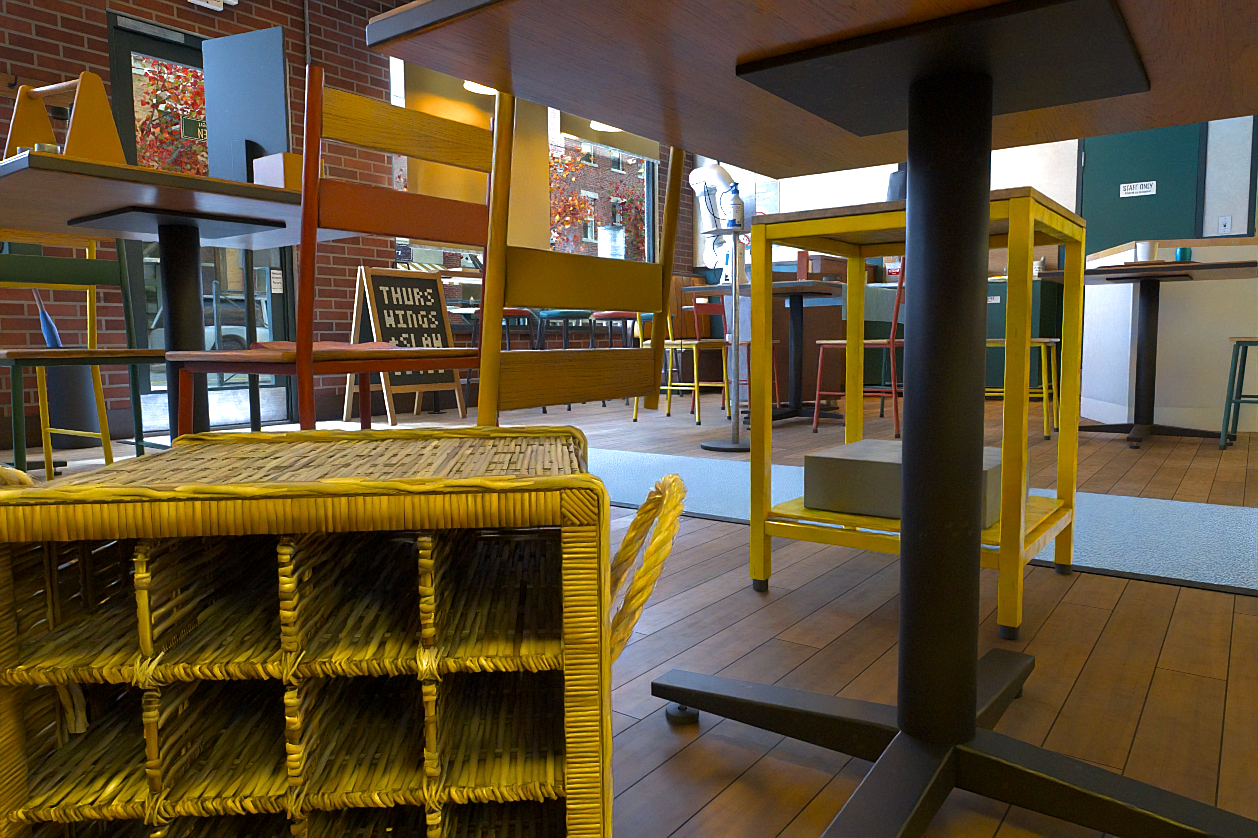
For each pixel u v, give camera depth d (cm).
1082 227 158.4
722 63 76.1
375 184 530.6
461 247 581.6
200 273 173.4
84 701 57.7
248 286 270.6
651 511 70.0
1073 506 163.5
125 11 411.0
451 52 72.6
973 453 79.5
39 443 389.2
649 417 507.9
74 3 393.4
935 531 80.1
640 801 85.5
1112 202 611.3
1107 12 62.4
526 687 67.3
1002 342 389.1
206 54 272.6
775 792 86.9
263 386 484.0
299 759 50.4
